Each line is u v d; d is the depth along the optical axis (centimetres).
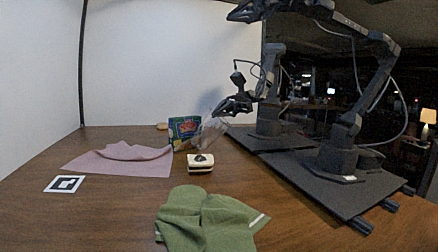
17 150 40.1
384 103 464.1
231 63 117.8
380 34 37.7
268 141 80.2
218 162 62.4
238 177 52.3
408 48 320.6
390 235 24.3
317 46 319.9
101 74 95.5
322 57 699.0
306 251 25.2
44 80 56.1
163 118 112.6
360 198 34.9
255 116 131.4
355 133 44.1
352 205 32.7
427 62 309.1
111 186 41.7
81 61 88.5
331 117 636.8
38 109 53.1
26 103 45.4
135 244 25.5
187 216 32.4
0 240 16.1
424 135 190.2
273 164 55.7
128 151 60.5
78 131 86.3
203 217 32.5
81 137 77.0
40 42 49.5
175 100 112.5
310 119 739.4
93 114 98.8
